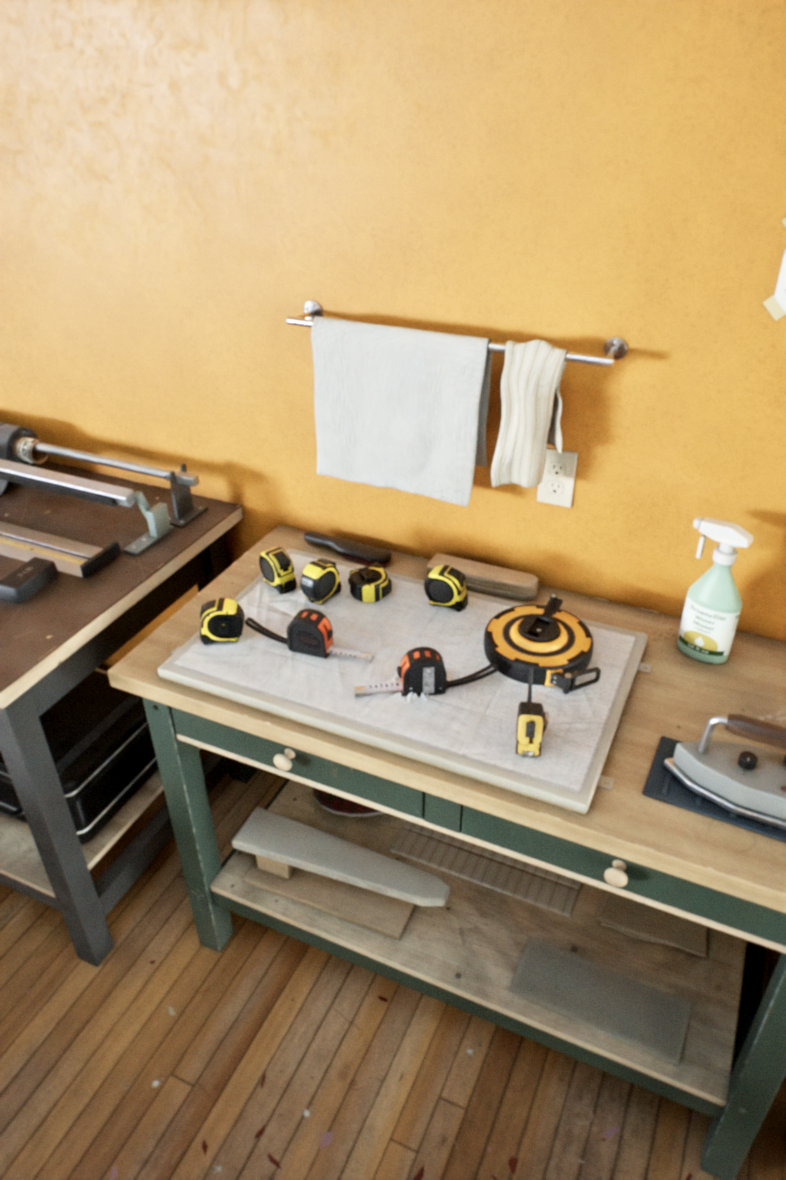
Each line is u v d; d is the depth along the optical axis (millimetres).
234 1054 1796
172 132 1588
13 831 2024
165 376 1900
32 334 2006
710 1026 1596
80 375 2009
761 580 1552
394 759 1342
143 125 1605
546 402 1457
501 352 1453
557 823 1241
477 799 1288
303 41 1404
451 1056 1789
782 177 1221
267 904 1826
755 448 1434
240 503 2004
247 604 1665
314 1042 1816
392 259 1534
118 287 1828
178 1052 1800
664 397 1455
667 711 1431
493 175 1387
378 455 1654
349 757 1366
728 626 1487
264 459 1903
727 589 1460
